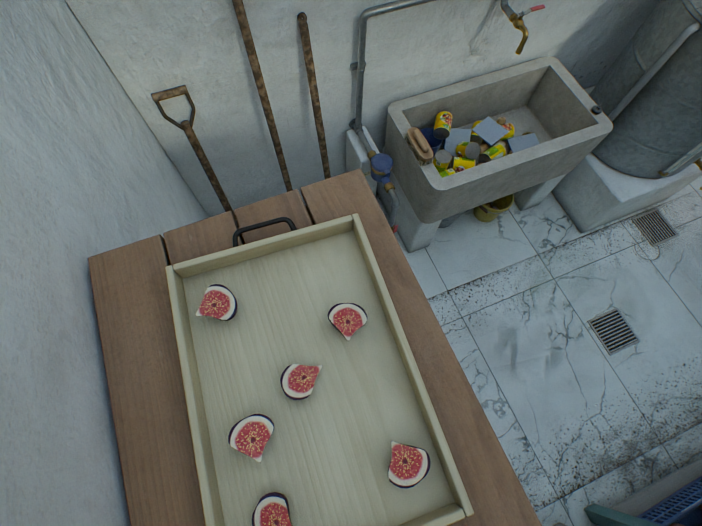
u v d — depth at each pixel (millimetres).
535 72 1783
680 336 2022
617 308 2071
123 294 535
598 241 2233
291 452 457
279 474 448
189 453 460
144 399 482
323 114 1597
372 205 601
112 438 474
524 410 1861
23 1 695
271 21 1167
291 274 546
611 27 1840
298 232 535
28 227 464
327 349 506
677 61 1507
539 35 1691
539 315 2050
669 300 2100
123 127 1025
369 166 1713
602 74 2181
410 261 2157
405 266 561
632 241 2238
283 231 580
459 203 1683
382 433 467
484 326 2020
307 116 1571
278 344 507
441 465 455
